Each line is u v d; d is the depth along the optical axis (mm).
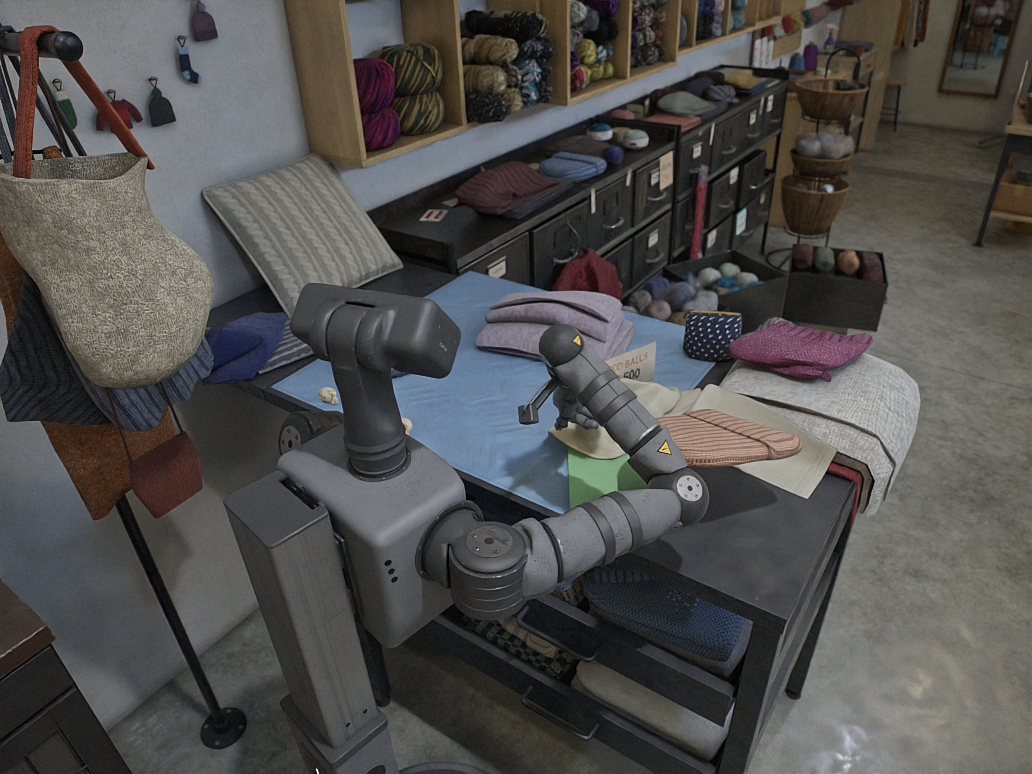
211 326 1749
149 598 1935
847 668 2016
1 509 1543
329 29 1711
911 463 2749
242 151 1786
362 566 861
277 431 2150
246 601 2240
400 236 2033
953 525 2462
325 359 821
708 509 1146
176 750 1886
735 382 1310
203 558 2052
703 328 1486
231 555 2137
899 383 1272
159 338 984
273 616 895
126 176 898
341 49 1719
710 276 3102
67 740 1043
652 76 3457
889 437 1174
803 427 1208
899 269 4218
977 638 2073
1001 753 1778
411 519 834
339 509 852
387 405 873
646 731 1299
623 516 881
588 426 1182
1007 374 3238
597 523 867
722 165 3432
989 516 2489
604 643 1217
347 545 868
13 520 1572
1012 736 1814
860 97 3704
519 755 1849
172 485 1245
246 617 2259
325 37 1730
